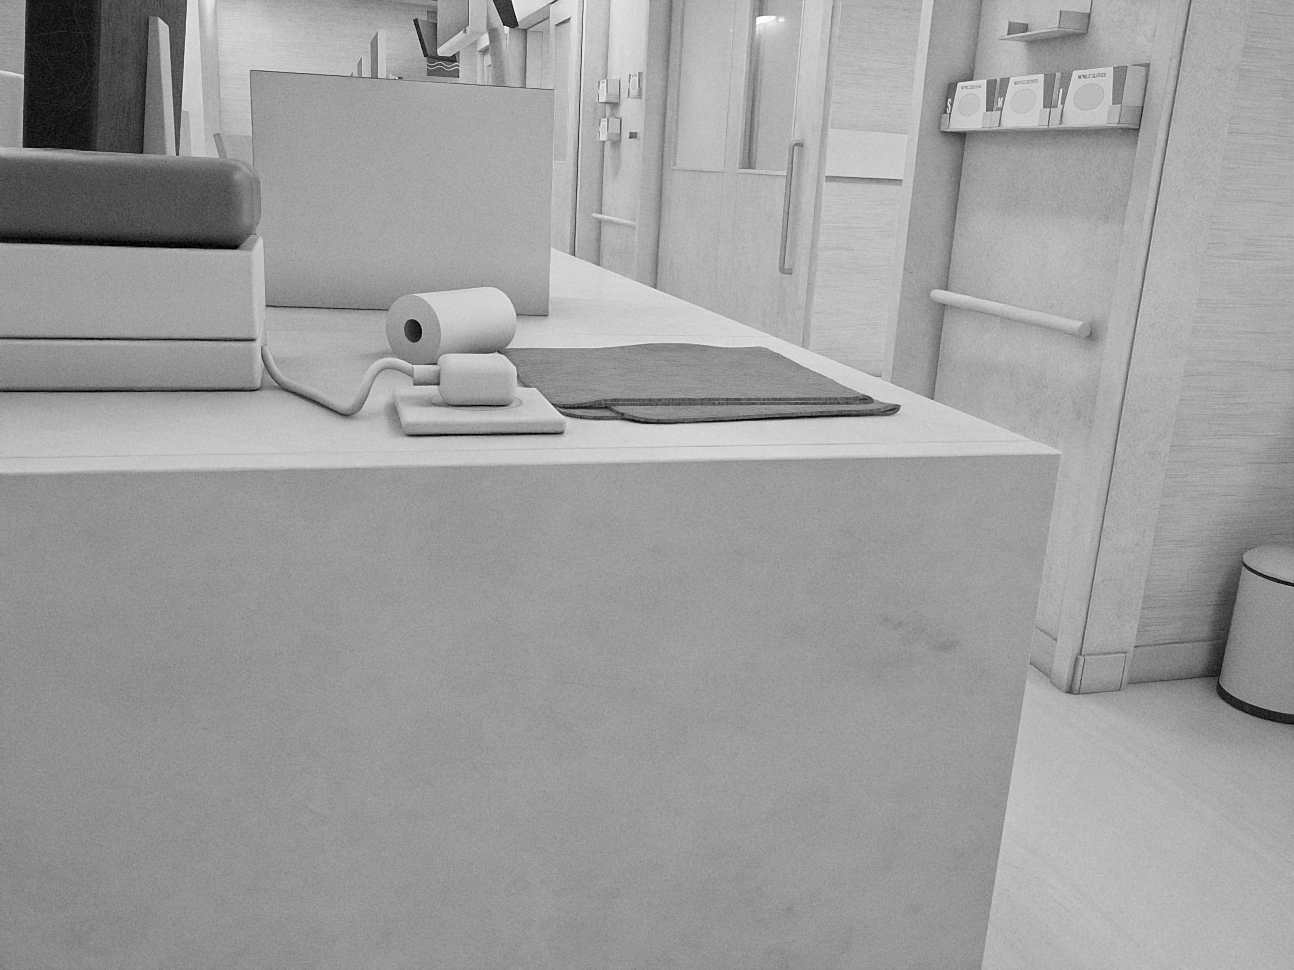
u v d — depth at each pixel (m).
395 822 0.575
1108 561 2.720
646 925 0.636
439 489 0.534
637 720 0.598
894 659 0.633
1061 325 2.697
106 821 0.534
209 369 0.653
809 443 0.612
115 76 0.910
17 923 0.535
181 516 0.505
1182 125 2.453
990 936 1.875
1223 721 2.694
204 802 0.544
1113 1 2.610
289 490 0.515
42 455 0.508
